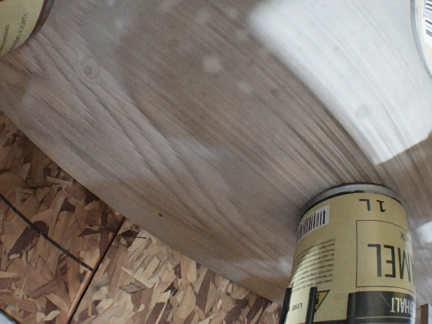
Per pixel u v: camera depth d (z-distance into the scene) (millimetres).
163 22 144
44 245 256
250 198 237
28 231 249
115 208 336
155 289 323
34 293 217
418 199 176
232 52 148
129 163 253
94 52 171
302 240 194
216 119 187
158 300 317
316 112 159
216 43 146
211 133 197
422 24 81
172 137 212
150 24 146
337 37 121
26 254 234
